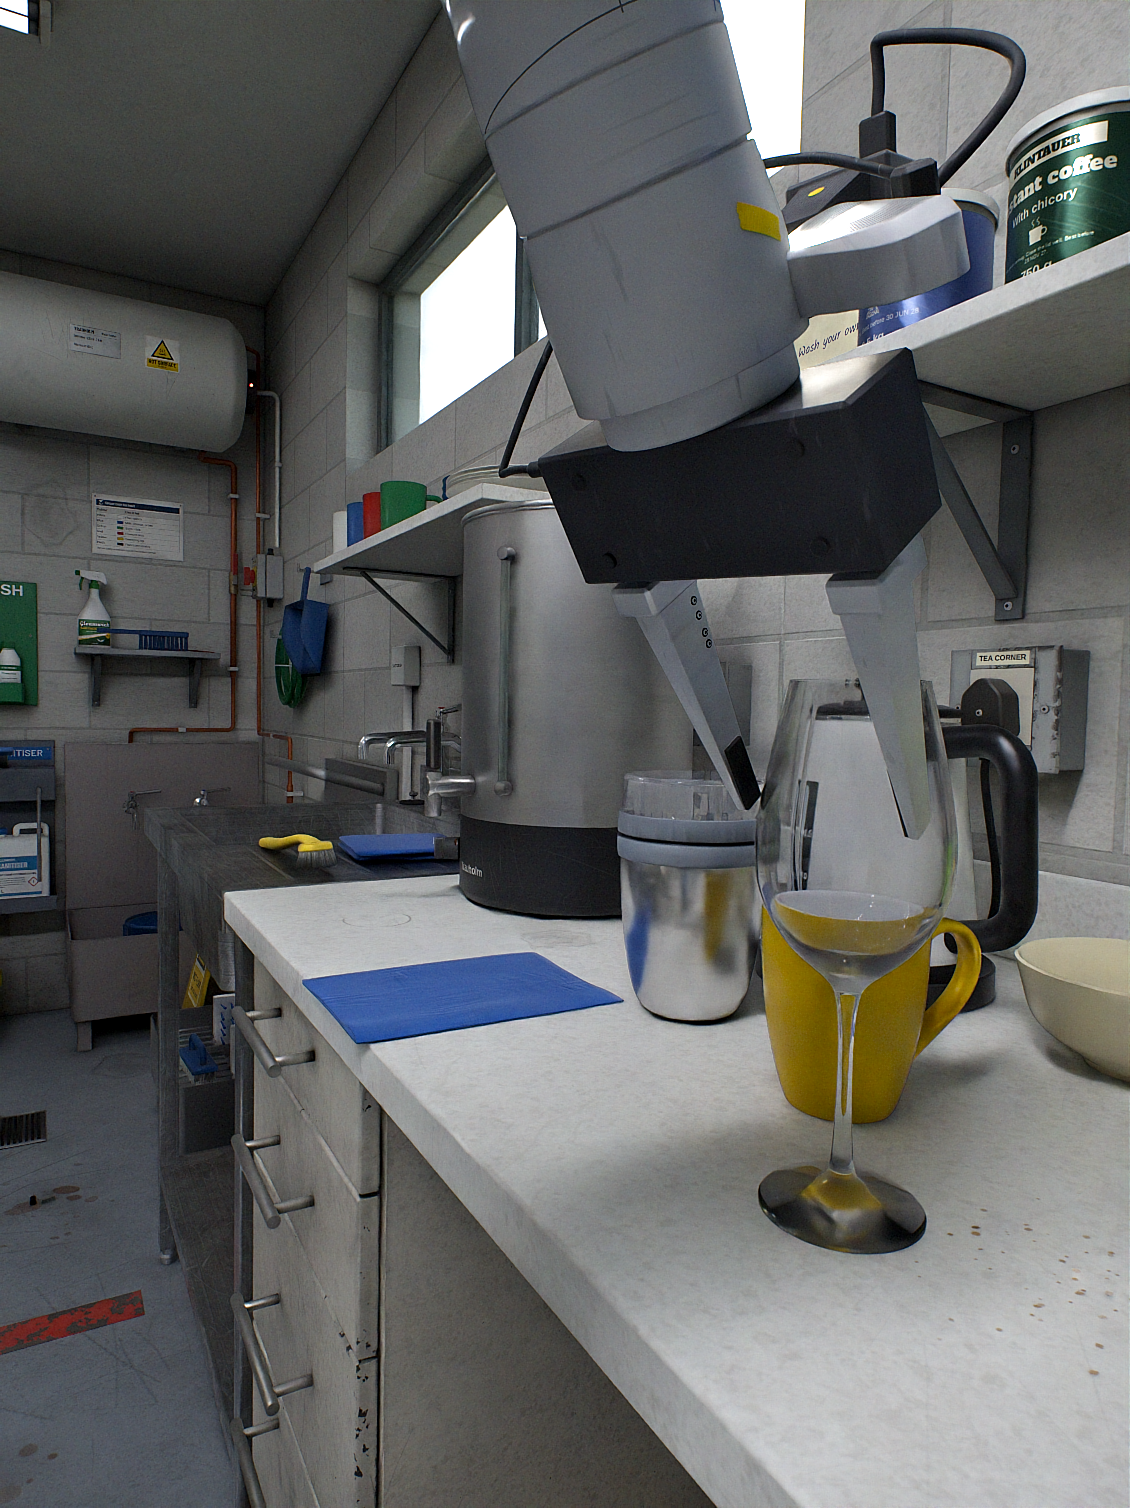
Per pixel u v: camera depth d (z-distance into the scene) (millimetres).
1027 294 602
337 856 1290
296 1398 885
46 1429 1415
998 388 758
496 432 1765
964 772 702
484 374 2078
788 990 484
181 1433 1413
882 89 336
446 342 2268
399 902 1001
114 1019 3222
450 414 1960
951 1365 306
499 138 245
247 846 1362
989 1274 357
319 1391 813
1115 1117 499
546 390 1592
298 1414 878
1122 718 750
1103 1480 261
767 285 253
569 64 224
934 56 902
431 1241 736
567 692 913
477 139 1955
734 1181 423
